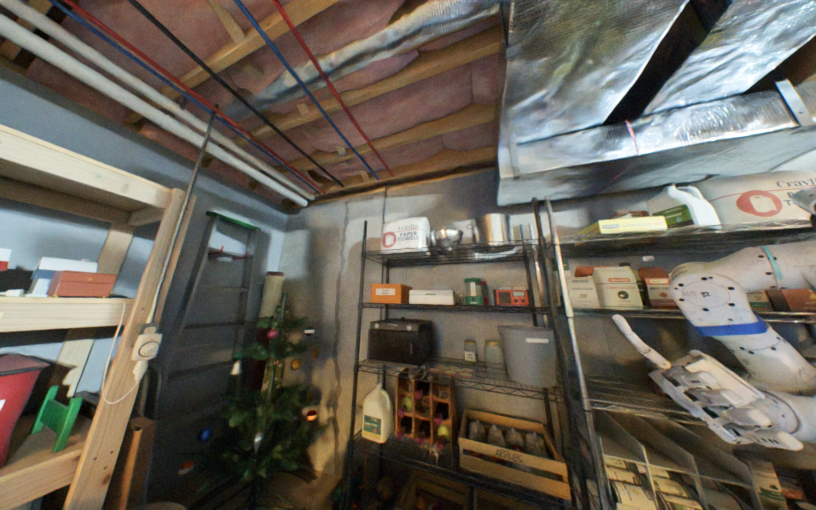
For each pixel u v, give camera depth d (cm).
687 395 32.3
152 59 106.9
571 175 115.0
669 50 85.0
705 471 75.9
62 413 81.8
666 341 111.7
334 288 197.5
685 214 91.8
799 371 45.8
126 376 87.3
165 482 140.2
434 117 140.9
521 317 138.0
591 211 138.8
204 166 179.5
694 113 93.7
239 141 156.7
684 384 29.1
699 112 93.2
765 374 49.1
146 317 93.8
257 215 214.0
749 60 78.3
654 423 104.1
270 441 141.4
